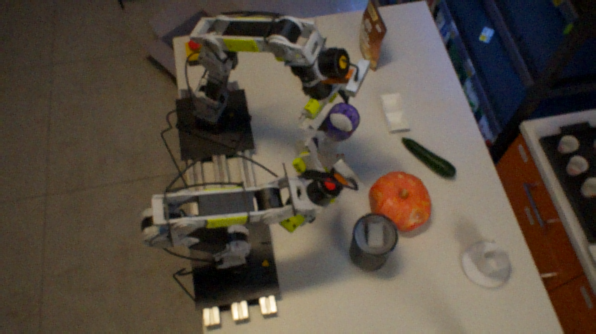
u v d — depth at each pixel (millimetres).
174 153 2538
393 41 1816
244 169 1533
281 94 1708
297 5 2998
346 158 1597
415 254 1455
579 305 1492
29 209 2396
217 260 1309
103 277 2249
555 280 1598
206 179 1561
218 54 1189
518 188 1732
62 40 2868
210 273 1370
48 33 2891
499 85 1837
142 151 2542
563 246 1522
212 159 1593
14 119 2626
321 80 1164
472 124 1657
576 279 1485
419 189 1447
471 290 1408
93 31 2900
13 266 2270
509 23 1595
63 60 2803
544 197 1580
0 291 2219
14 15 2953
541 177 1578
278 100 1697
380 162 1591
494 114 1780
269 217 1065
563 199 1474
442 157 1600
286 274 1427
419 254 1455
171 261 2284
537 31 1590
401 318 1373
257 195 1090
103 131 2595
